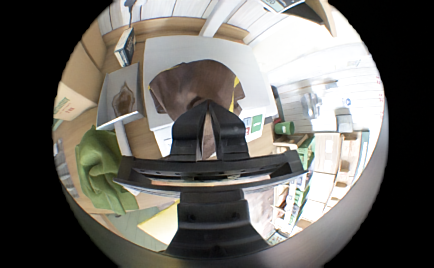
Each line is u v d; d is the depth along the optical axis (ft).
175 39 0.565
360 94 1.299
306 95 3.762
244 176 0.278
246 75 0.882
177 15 0.615
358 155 1.805
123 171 0.170
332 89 2.802
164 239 0.875
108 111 0.569
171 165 0.203
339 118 2.786
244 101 0.855
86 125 0.409
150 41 0.470
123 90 0.643
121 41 0.353
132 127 0.716
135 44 0.601
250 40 1.441
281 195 5.868
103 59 0.403
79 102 0.221
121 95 0.632
